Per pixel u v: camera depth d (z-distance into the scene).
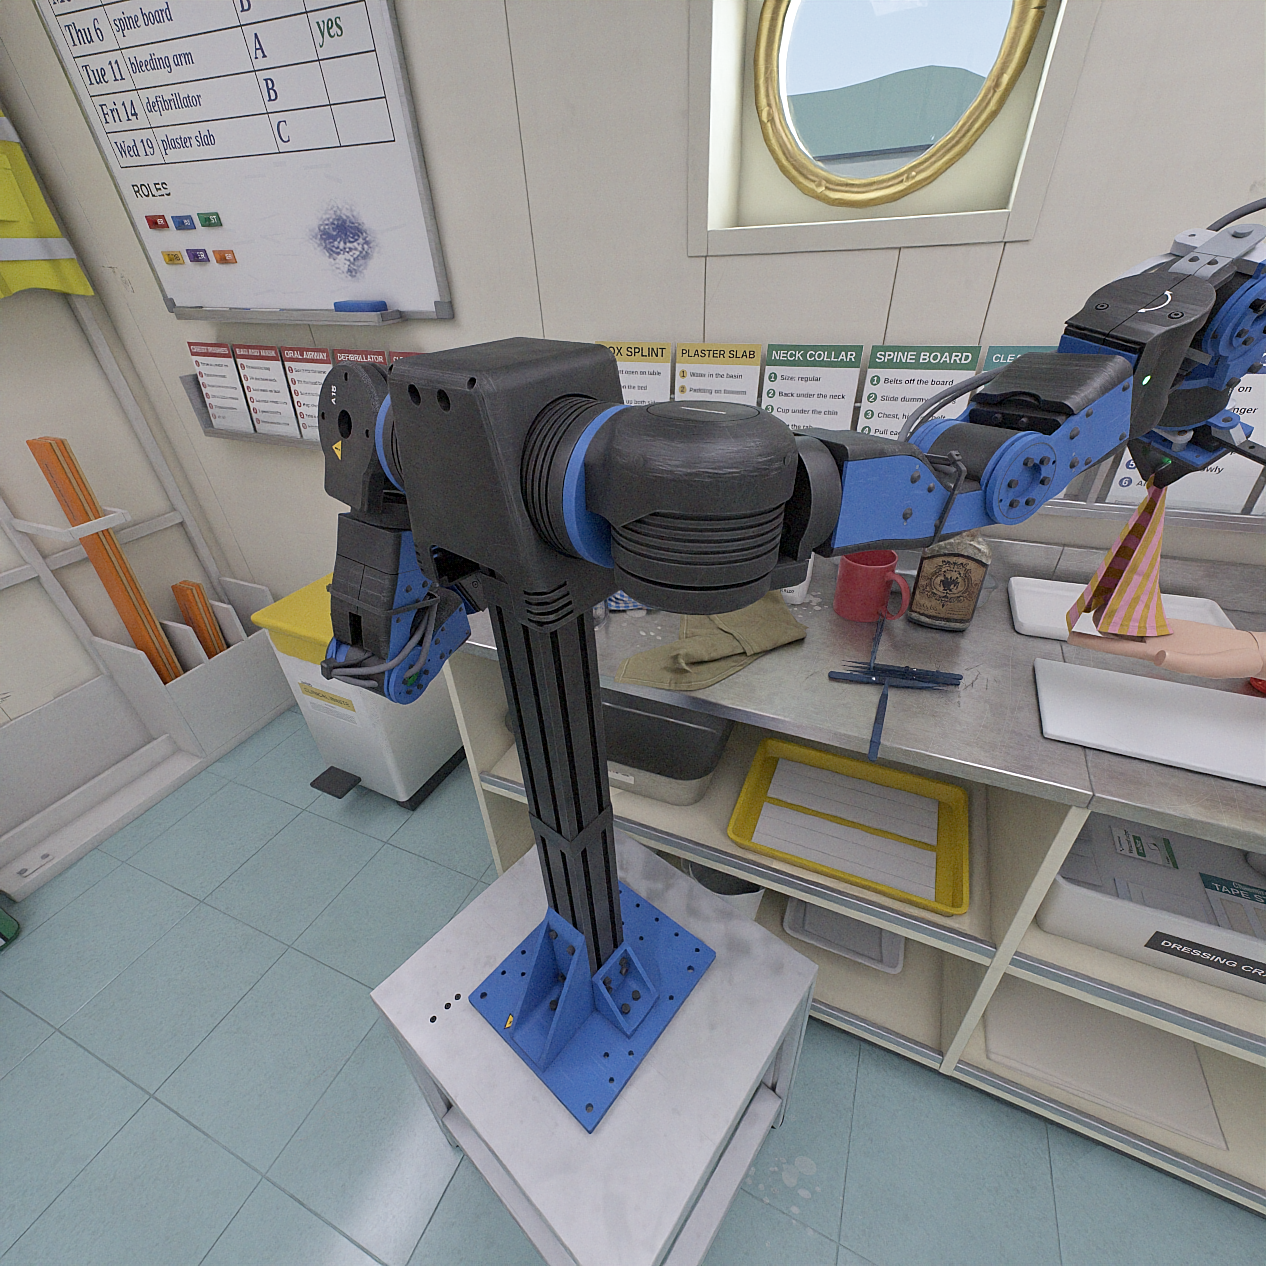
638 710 1.320
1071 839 0.708
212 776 1.834
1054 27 0.812
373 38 1.012
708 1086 0.715
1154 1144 0.935
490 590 0.478
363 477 0.481
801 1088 1.113
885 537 0.376
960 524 0.399
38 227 1.418
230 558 2.016
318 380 1.419
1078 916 0.848
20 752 1.638
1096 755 0.702
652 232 1.001
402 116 1.054
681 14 0.851
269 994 1.296
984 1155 1.030
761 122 0.985
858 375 0.961
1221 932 0.765
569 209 1.035
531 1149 0.675
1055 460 0.398
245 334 1.478
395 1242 0.975
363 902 1.461
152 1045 1.230
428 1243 0.972
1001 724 0.750
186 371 1.630
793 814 1.071
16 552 1.564
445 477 0.394
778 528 0.329
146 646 1.734
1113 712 0.741
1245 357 0.453
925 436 0.434
